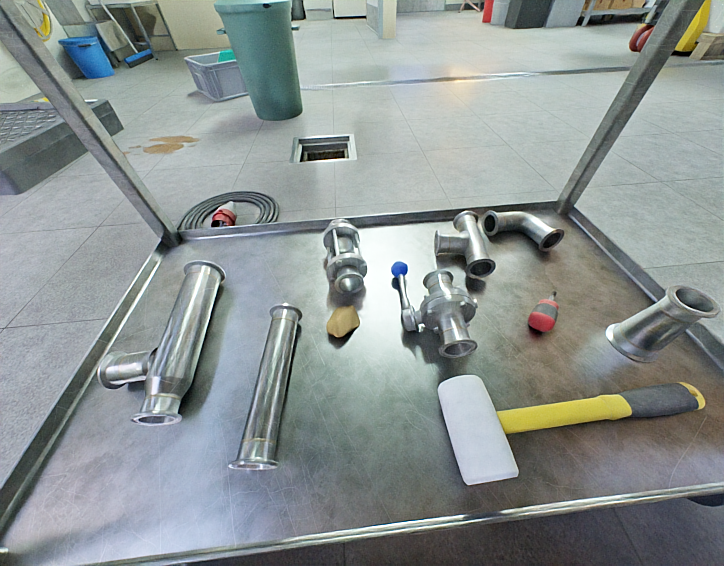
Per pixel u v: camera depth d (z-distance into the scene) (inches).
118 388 14.21
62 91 14.22
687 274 27.06
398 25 164.90
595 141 19.60
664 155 43.88
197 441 12.84
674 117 54.49
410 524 10.66
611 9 139.22
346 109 63.65
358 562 14.44
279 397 12.84
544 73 80.65
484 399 11.68
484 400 11.64
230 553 9.68
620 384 14.02
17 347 23.75
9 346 23.84
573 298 17.74
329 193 39.16
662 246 29.83
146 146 52.51
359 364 15.15
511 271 19.48
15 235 34.64
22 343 24.01
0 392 21.13
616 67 82.52
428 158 45.62
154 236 33.66
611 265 19.58
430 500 11.16
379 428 12.98
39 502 11.49
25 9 74.25
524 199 36.69
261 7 45.84
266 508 11.14
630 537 14.77
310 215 35.67
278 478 11.80
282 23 49.47
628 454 12.01
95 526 10.92
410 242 21.90
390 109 62.74
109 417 13.67
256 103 58.02
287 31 51.05
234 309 17.94
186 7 118.68
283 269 20.28
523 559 14.34
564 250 20.76
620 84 70.53
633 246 29.97
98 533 10.78
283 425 13.19
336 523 10.77
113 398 14.30
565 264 19.78
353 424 13.13
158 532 10.75
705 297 12.58
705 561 14.10
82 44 86.35
